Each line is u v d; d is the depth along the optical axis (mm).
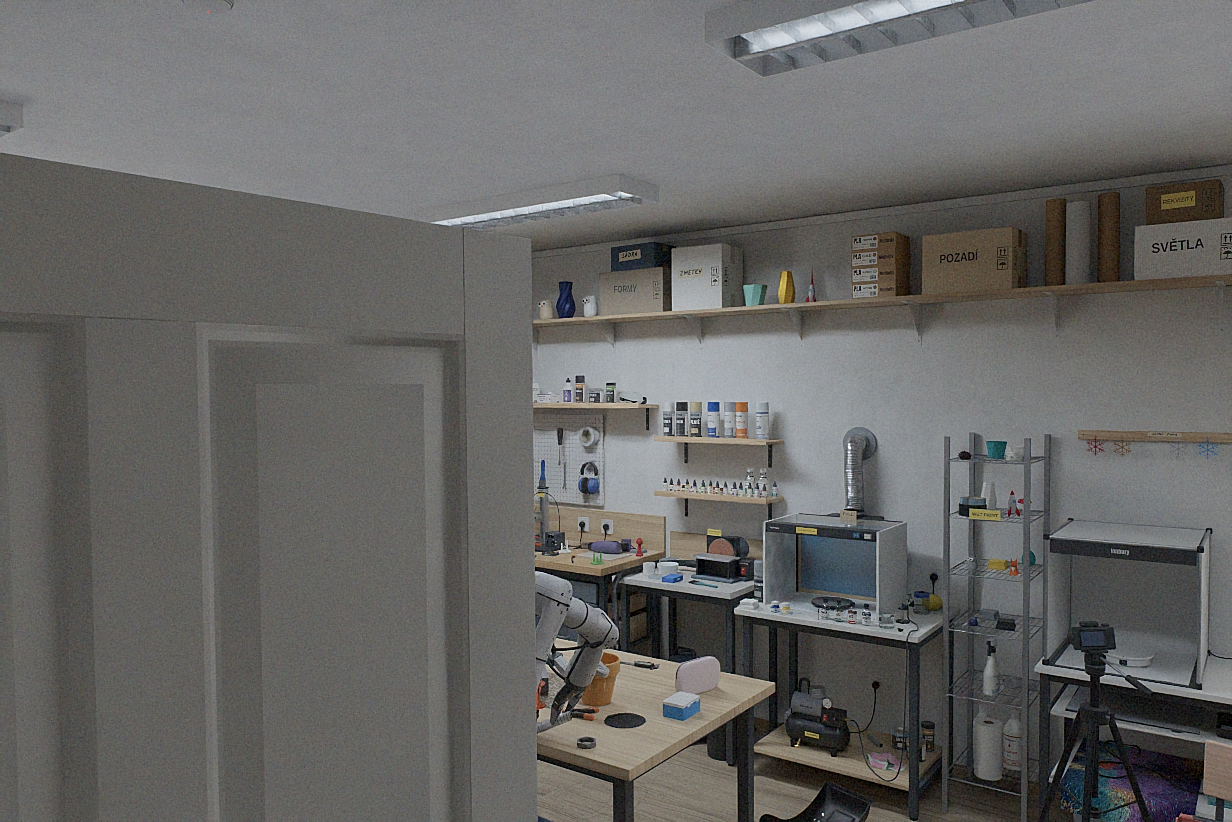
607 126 2988
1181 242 3437
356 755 922
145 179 755
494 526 1052
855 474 4386
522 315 1079
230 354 823
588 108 2794
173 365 775
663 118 2904
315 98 2679
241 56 2338
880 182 3842
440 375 1002
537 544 5324
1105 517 3862
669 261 4969
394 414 950
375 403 932
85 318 723
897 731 4208
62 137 3069
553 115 2863
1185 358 3673
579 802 4013
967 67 2459
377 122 2924
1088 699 3609
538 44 2271
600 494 5427
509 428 1067
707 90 2633
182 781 787
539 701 2530
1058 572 3686
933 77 2537
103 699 738
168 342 772
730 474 4927
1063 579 3776
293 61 2376
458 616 1022
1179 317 3680
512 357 1068
